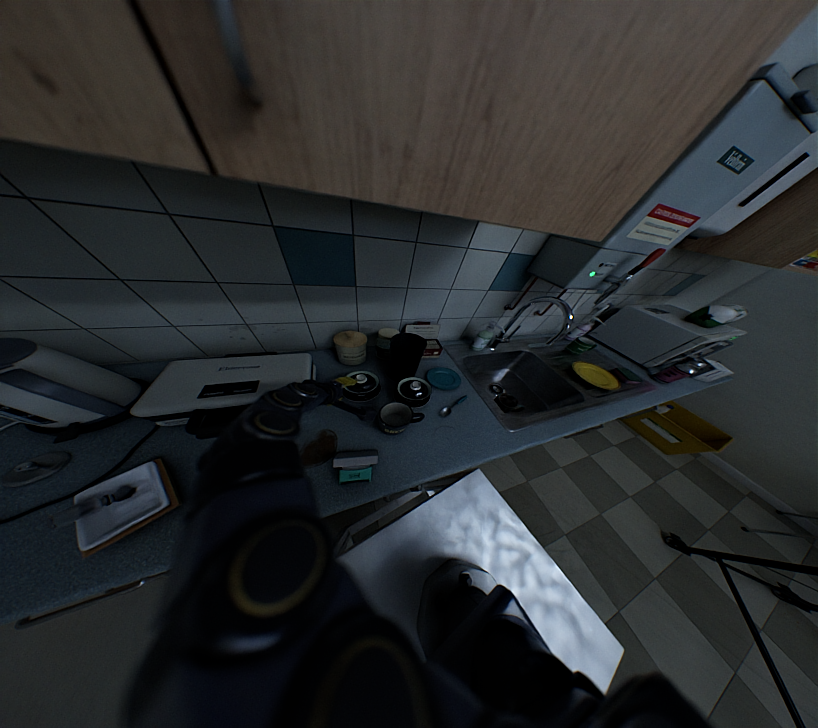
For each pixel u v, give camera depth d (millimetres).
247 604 65
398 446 492
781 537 1213
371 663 62
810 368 1190
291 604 70
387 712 55
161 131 122
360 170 160
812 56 407
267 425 151
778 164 485
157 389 408
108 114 113
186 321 506
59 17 91
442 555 415
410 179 174
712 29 148
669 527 1160
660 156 215
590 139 185
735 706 730
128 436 420
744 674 789
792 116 341
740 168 398
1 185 275
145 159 129
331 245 451
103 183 297
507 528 467
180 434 438
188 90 113
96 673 499
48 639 438
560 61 141
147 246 368
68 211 309
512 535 458
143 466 353
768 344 1295
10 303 383
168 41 101
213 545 79
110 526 305
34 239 324
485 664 222
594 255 497
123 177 297
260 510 97
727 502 1334
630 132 189
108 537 284
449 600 340
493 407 635
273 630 63
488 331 789
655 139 200
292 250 438
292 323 600
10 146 254
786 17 154
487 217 219
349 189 168
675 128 197
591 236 282
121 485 341
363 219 425
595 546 1036
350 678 58
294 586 73
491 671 213
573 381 818
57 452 377
